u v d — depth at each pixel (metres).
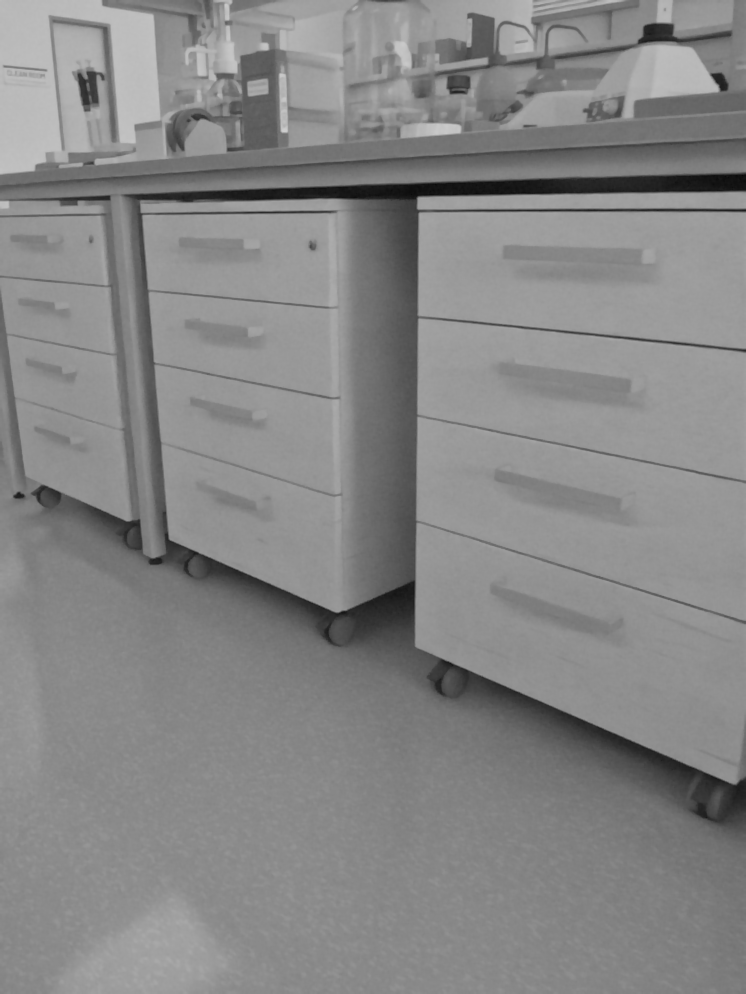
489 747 1.364
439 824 1.193
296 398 1.562
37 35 4.486
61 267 2.056
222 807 1.230
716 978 0.943
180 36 7.690
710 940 0.994
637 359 1.085
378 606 1.855
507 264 1.186
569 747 1.362
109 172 1.762
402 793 1.258
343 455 1.543
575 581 1.228
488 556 1.331
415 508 1.721
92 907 1.050
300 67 1.420
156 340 1.840
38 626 1.775
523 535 1.274
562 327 1.149
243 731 1.411
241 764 1.327
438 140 1.180
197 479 1.851
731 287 0.983
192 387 1.785
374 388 1.563
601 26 4.865
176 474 1.905
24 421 2.400
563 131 1.048
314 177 1.402
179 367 1.803
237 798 1.249
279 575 1.723
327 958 0.977
